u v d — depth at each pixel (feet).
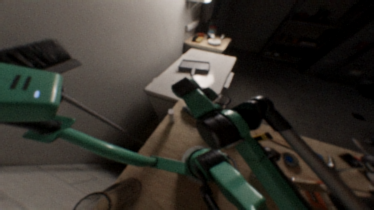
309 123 5.207
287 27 7.836
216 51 3.887
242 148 0.460
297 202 0.363
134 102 3.056
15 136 1.300
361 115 5.699
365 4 5.993
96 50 1.638
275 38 7.574
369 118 5.585
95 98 1.975
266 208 0.568
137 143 4.219
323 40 7.425
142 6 1.963
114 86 2.219
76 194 1.340
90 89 1.823
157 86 2.612
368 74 6.529
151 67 3.010
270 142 1.702
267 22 7.979
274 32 8.302
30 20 1.035
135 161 0.746
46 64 1.110
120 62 2.089
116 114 2.641
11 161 1.369
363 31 5.364
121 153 0.706
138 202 1.192
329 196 1.127
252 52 9.814
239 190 0.613
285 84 7.054
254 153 0.414
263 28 8.342
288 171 1.457
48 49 1.105
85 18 1.368
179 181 1.329
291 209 0.368
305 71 7.772
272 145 1.673
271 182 0.396
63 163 2.004
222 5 6.197
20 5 0.958
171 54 3.645
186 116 1.933
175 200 1.217
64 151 1.916
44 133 0.707
